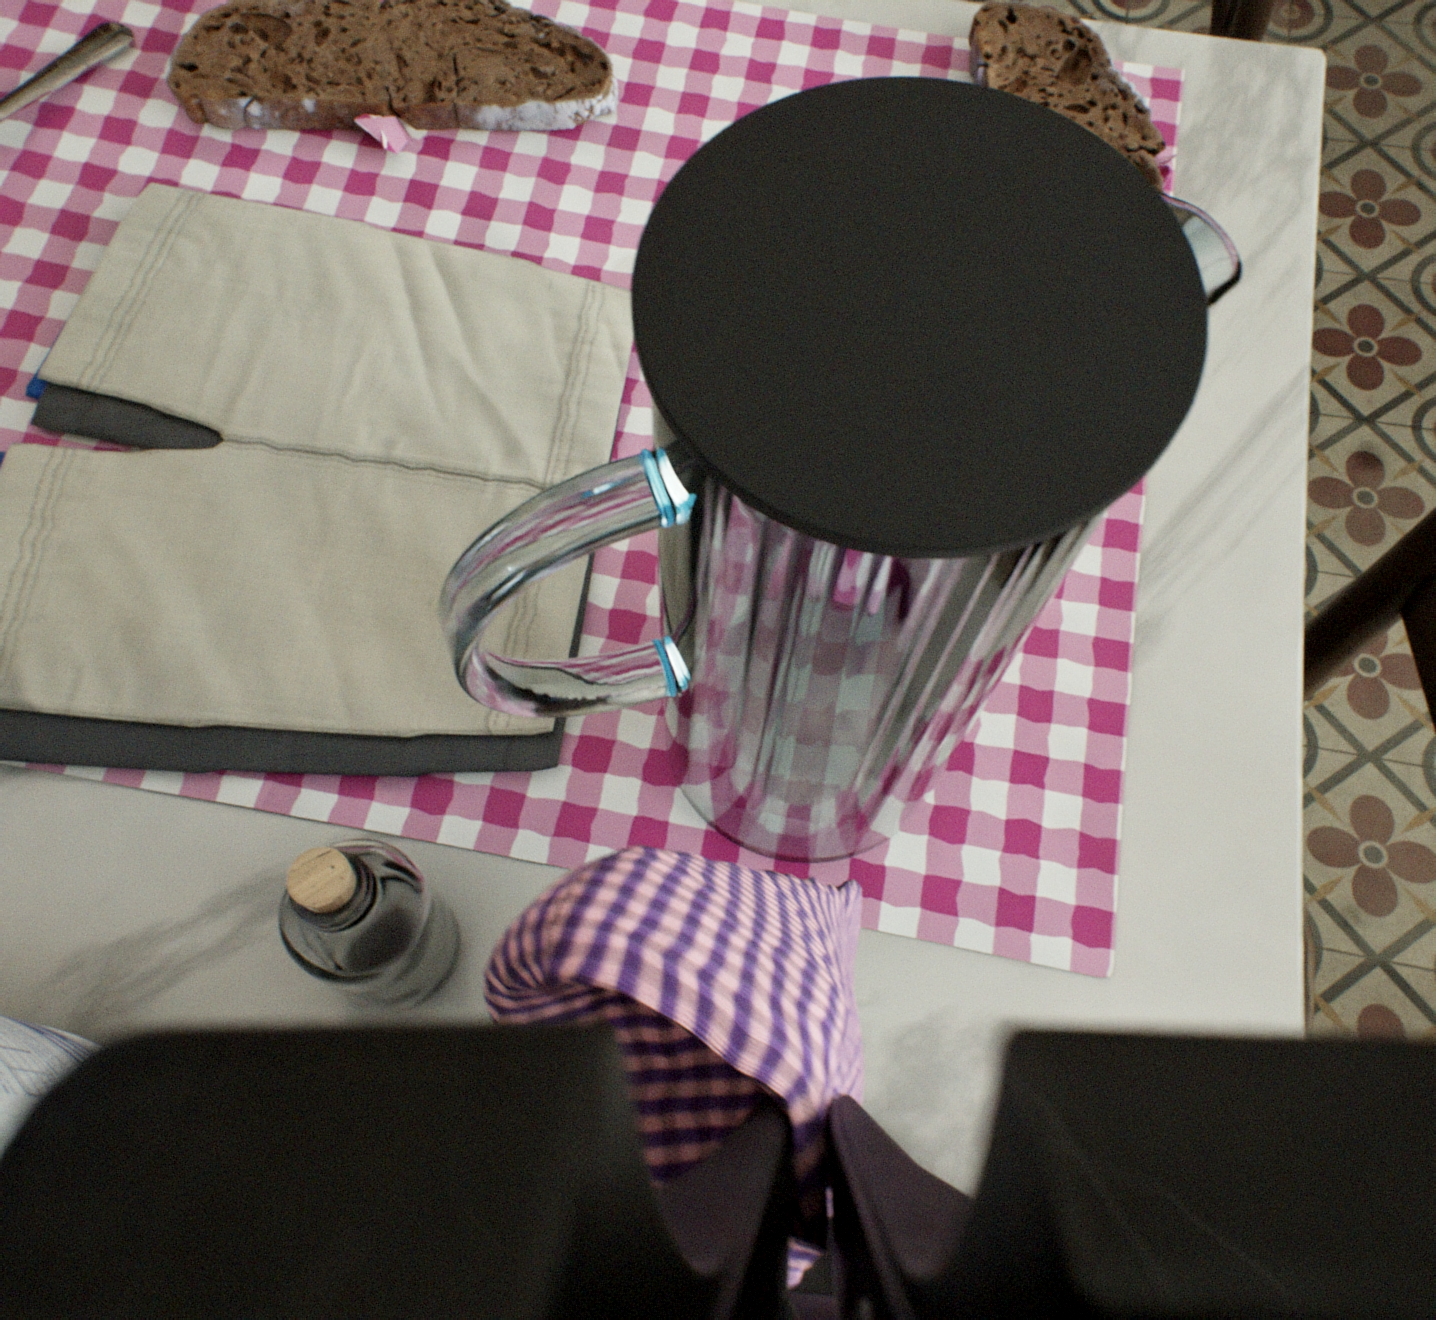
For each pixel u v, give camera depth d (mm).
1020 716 443
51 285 500
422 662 435
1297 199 543
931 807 429
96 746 422
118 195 520
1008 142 246
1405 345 1451
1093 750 439
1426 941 1180
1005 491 215
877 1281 85
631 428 486
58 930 404
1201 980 410
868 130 246
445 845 418
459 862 416
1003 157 244
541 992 153
